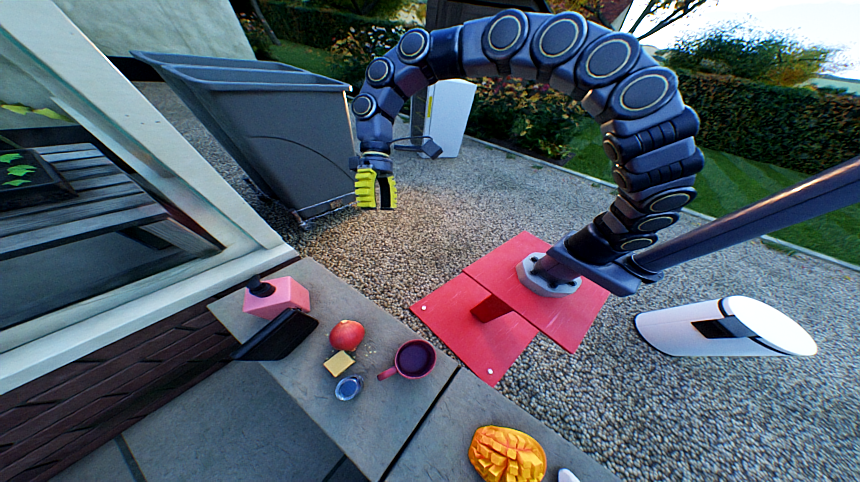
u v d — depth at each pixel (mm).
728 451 756
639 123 216
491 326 961
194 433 652
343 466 648
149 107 291
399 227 1392
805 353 676
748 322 734
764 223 270
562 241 456
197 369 684
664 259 371
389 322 519
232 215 467
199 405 699
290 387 399
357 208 1474
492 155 2723
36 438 455
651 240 336
